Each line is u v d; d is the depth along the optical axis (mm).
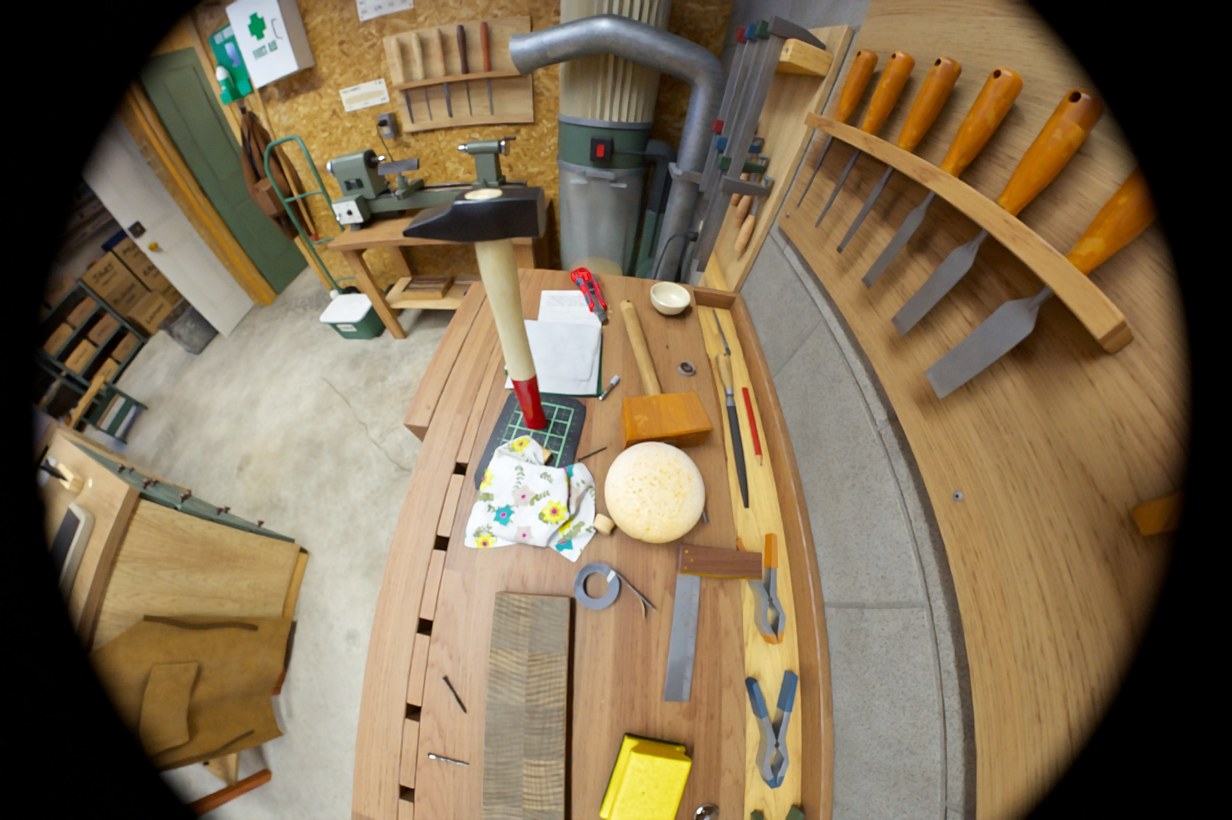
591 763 213
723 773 208
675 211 874
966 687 118
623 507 318
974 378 166
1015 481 124
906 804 104
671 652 283
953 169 139
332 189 1091
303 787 414
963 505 165
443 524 340
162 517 354
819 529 366
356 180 884
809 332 429
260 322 1608
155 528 329
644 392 480
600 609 308
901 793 116
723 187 500
